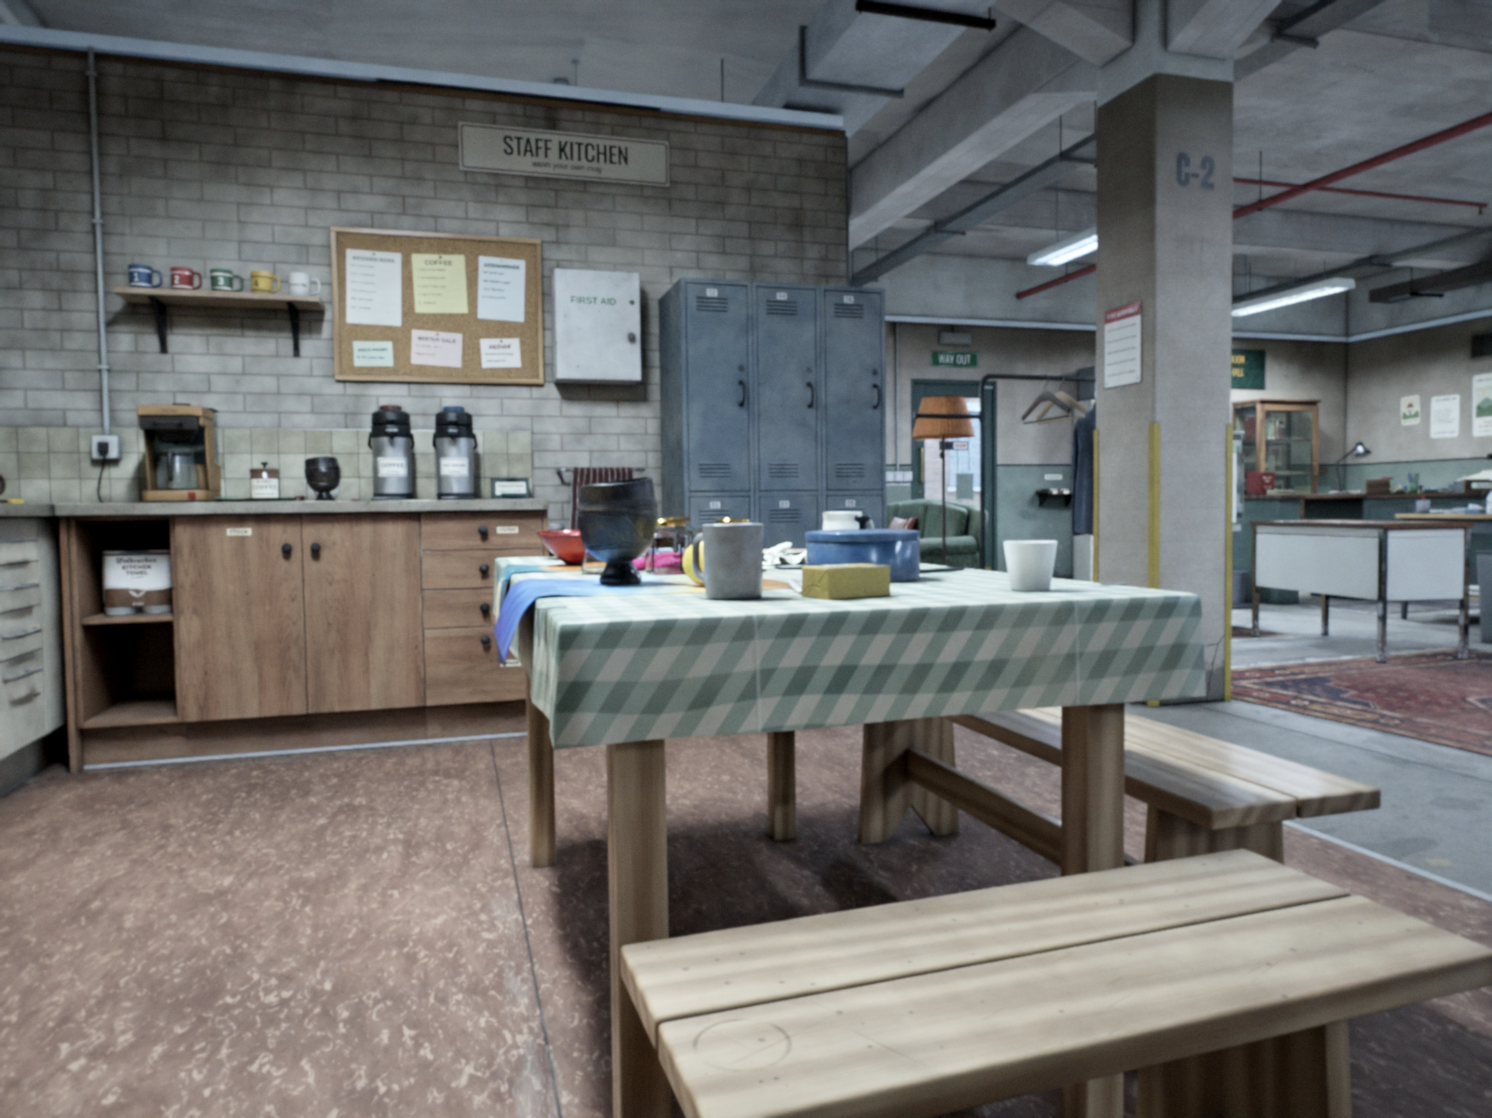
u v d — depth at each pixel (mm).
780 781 2585
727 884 2291
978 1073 736
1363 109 6261
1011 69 5192
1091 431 5213
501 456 4269
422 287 4143
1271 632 6534
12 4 4600
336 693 3578
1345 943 934
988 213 7076
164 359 3893
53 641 3357
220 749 3534
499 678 3742
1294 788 1439
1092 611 1220
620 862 1126
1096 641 1222
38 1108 1458
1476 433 9818
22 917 2154
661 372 4417
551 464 4340
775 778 2581
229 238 3942
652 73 5610
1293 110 6262
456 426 3898
